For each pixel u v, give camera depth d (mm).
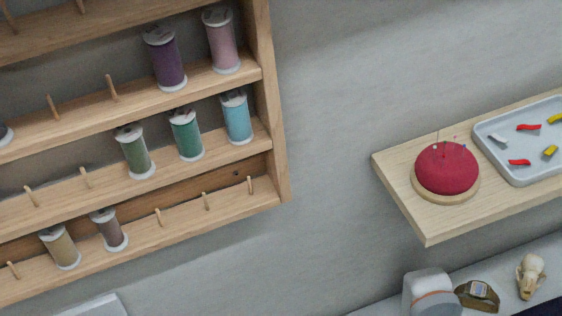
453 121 878
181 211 776
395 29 729
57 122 609
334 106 777
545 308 1066
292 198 867
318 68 727
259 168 790
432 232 778
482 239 1130
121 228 768
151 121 693
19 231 662
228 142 706
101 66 626
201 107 705
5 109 621
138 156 663
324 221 929
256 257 929
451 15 745
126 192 678
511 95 885
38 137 599
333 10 680
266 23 596
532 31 812
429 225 784
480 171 828
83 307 858
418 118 848
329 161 843
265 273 965
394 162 849
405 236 1034
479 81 841
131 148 653
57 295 830
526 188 806
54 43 535
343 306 1117
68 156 686
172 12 554
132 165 672
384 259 1059
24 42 531
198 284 923
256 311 1027
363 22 705
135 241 755
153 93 623
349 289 1085
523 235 1173
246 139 702
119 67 634
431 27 746
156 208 743
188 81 629
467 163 788
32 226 664
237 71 632
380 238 1012
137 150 657
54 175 696
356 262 1035
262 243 912
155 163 697
